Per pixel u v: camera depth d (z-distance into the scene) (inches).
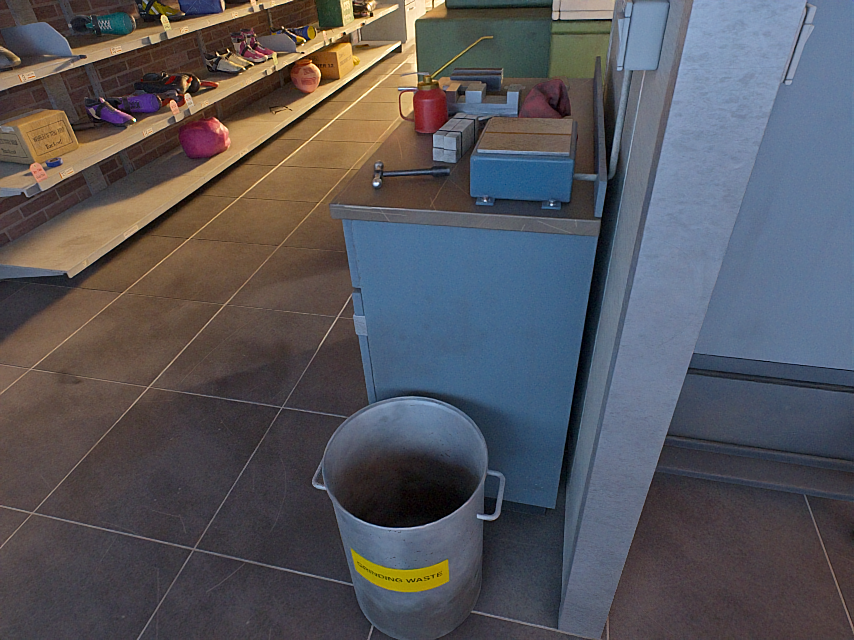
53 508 58.07
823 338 39.17
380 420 45.39
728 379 49.25
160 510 57.25
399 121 163.44
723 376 49.00
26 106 98.85
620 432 30.63
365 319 43.34
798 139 32.02
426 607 42.10
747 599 47.20
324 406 68.46
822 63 29.57
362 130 158.09
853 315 37.62
